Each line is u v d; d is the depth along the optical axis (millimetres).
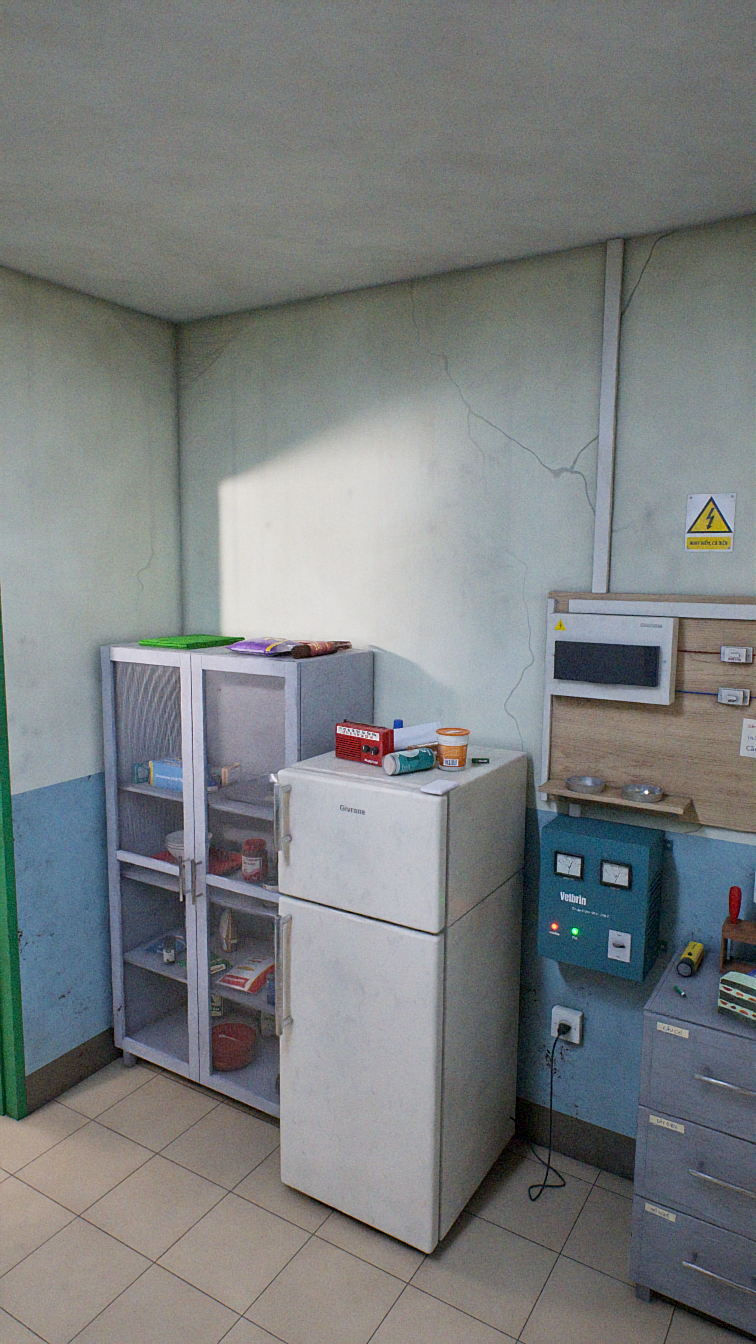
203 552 3156
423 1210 2199
